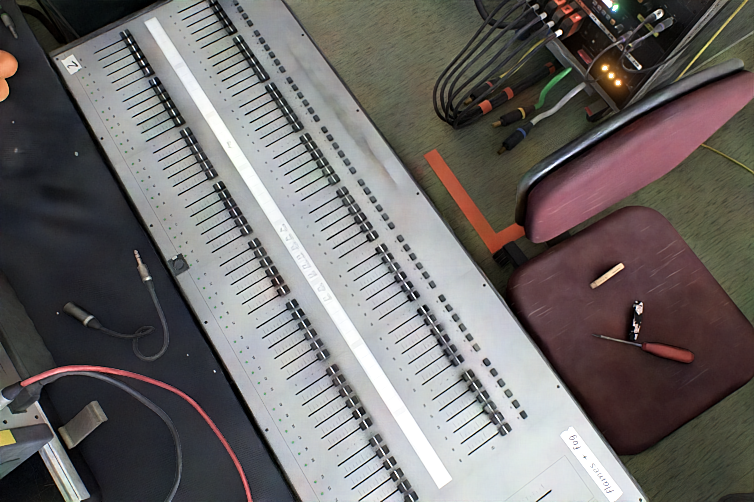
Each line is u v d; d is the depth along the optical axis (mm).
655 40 1362
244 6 1033
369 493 785
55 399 816
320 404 817
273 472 788
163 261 1488
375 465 793
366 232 902
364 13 1908
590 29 1537
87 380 825
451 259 892
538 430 814
